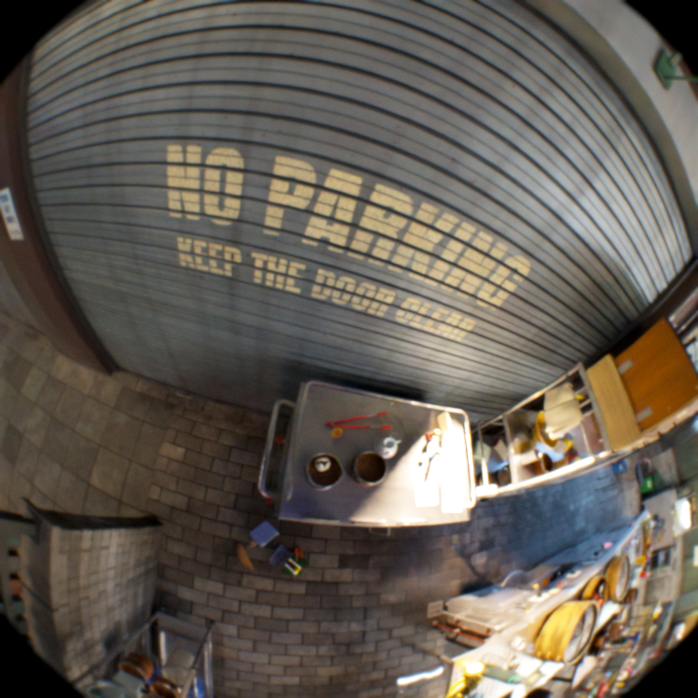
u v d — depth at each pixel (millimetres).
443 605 1191
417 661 828
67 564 209
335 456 845
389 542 1455
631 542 951
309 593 1096
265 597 997
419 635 997
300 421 875
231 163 480
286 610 976
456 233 616
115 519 674
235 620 822
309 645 834
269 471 1523
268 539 1221
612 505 2226
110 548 474
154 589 723
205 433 1508
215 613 807
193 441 1444
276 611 953
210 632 632
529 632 511
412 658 846
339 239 665
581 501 2117
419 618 1098
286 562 1118
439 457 1029
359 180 527
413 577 1316
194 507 1199
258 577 1072
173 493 1192
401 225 617
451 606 1102
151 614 575
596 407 710
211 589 909
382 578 1273
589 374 784
